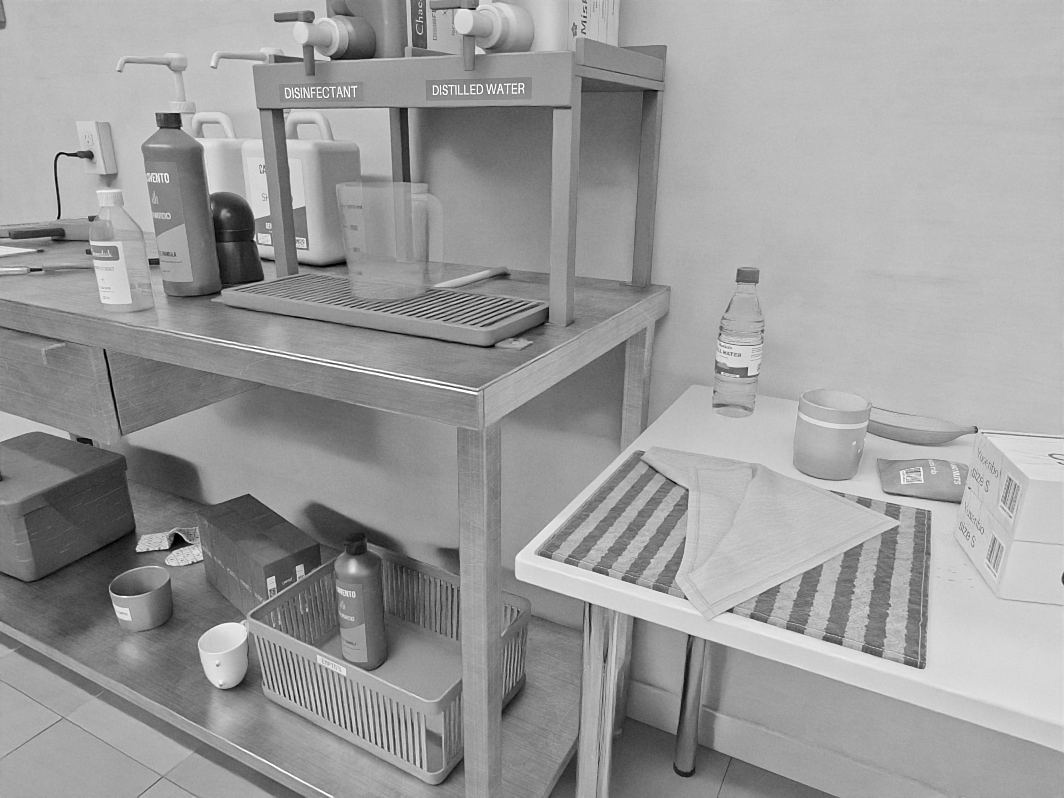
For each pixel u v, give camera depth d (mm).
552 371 848
